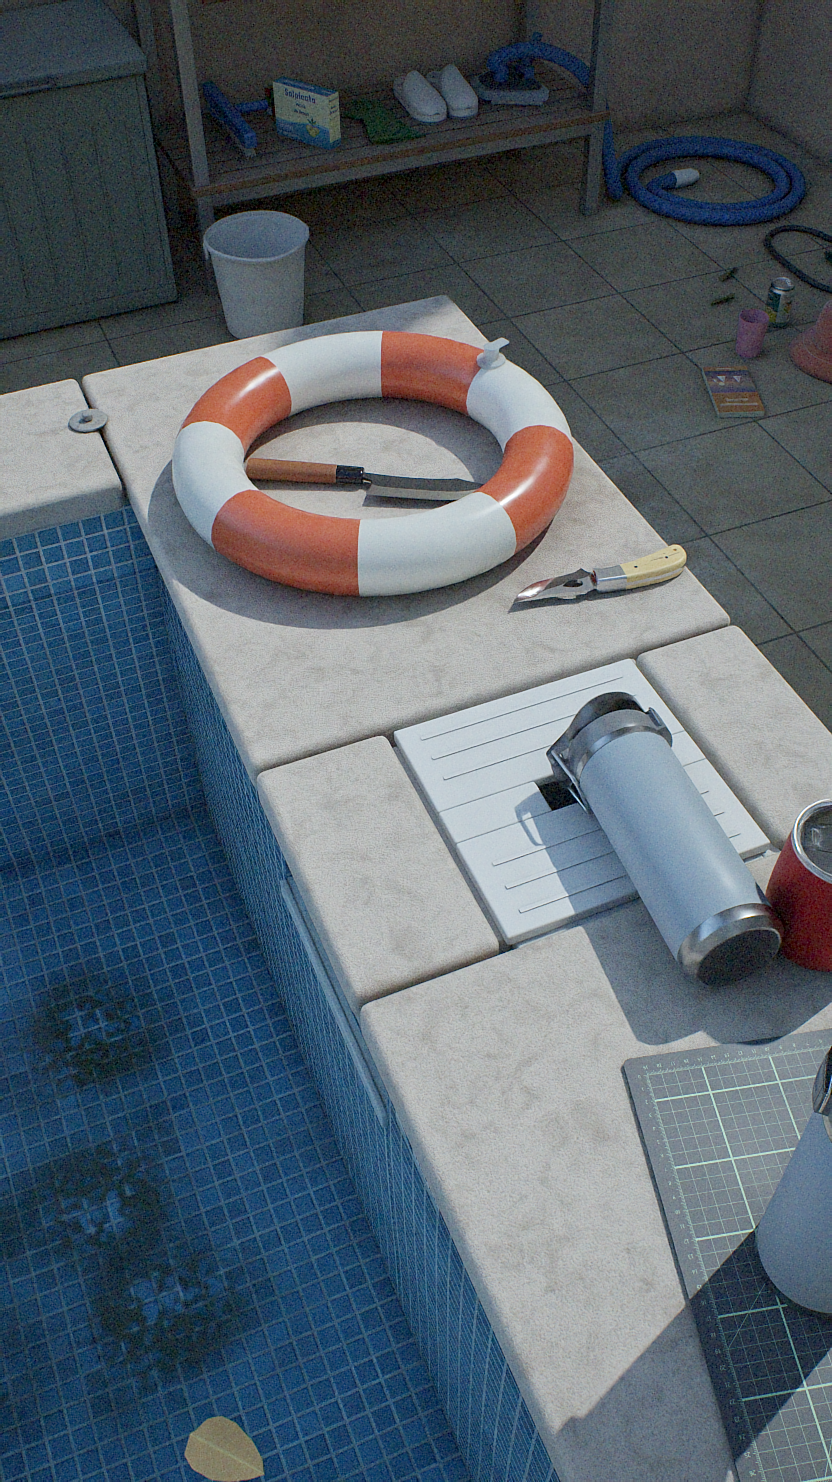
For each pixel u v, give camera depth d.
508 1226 0.846
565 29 3.862
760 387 3.136
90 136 3.070
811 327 3.256
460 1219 0.850
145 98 3.059
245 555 1.254
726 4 4.002
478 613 1.252
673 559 1.274
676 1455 0.749
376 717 1.161
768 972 0.973
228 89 3.607
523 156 4.034
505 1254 0.833
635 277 3.515
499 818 1.081
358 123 3.521
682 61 4.082
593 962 0.983
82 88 2.988
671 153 4.001
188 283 3.534
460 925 1.007
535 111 3.559
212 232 3.232
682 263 3.565
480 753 1.130
